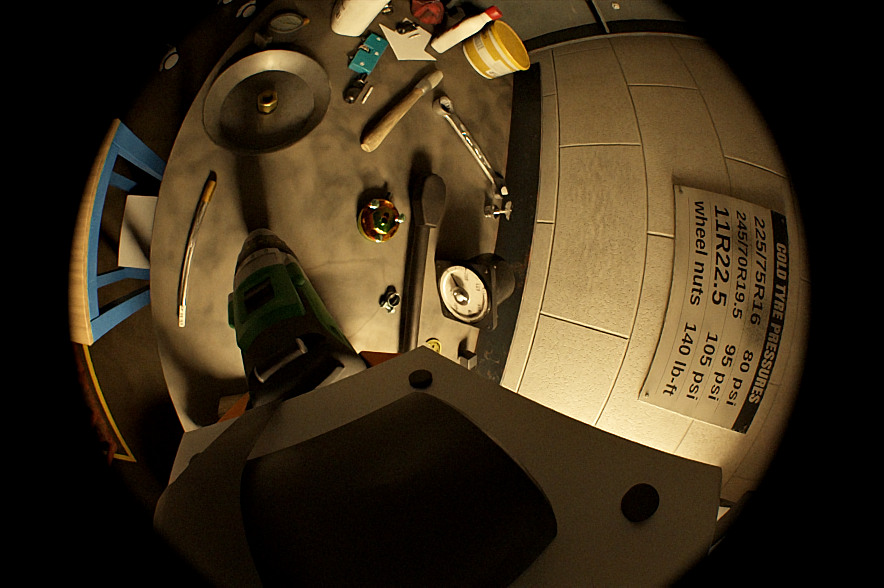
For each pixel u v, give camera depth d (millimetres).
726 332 150
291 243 215
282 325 72
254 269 93
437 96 287
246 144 139
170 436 411
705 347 183
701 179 168
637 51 153
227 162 134
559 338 413
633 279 304
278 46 100
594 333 359
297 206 209
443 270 356
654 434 231
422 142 297
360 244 277
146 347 375
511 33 235
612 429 300
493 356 473
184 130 76
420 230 307
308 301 94
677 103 148
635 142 261
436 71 246
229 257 166
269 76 117
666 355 244
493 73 321
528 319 469
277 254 110
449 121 311
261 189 173
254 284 88
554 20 230
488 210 420
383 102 234
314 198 220
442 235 370
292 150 183
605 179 330
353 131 224
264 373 58
